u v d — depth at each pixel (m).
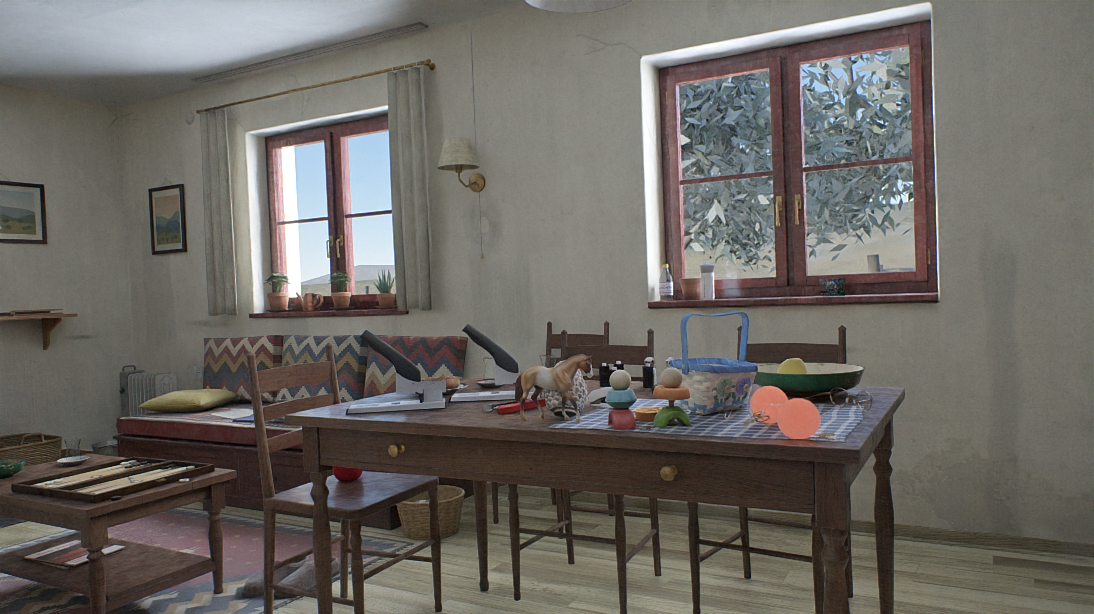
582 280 3.817
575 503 3.857
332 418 2.016
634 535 3.343
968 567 2.831
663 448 1.581
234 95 4.948
